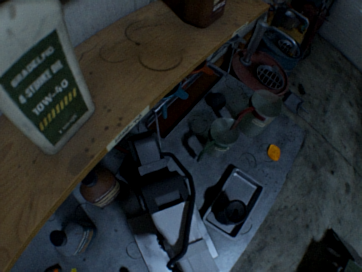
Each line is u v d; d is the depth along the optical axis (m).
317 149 1.870
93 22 0.335
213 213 0.661
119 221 0.623
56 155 0.252
